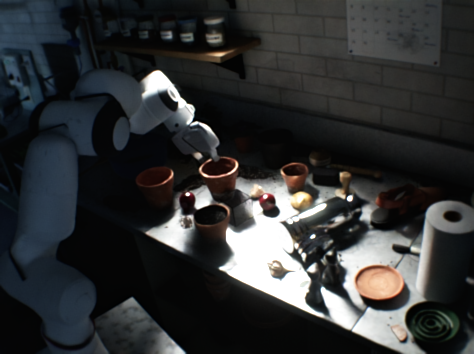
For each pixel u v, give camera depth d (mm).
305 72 1708
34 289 818
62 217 836
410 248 1252
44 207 814
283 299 1183
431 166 1529
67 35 2642
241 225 1474
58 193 822
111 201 1688
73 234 2053
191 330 2104
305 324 1605
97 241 1892
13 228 3246
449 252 995
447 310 1045
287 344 1541
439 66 1358
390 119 1573
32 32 2911
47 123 881
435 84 1400
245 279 1264
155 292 1841
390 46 1434
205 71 2048
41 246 868
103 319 1231
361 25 1462
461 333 999
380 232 1352
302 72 1717
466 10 1220
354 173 1634
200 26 1930
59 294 797
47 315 817
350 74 1588
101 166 1941
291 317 1606
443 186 1493
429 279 1068
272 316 1615
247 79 1912
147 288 1822
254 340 1575
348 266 1252
